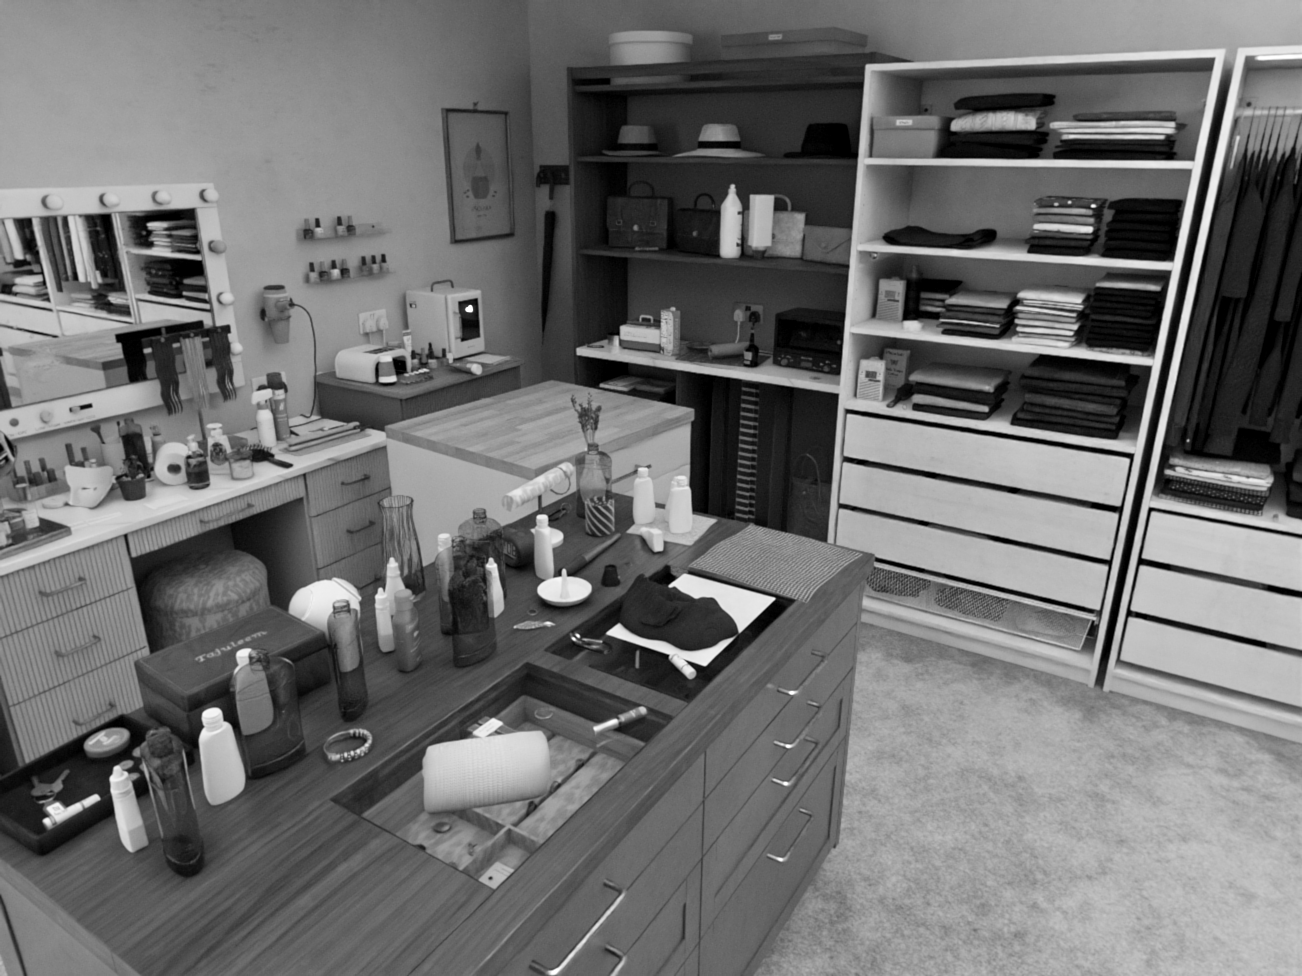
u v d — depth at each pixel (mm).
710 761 1483
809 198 3715
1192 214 2634
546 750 1228
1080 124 2694
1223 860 2375
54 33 2609
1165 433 2910
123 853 1157
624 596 1780
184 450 2834
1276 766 2738
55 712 2463
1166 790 2634
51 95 2633
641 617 1679
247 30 3091
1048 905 2232
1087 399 2910
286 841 1179
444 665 1579
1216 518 2776
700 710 1456
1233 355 2626
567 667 1575
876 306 3420
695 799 1460
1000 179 3327
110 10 2721
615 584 1863
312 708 1457
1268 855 2393
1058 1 3082
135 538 2556
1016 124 2779
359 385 3429
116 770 1134
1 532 2317
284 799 1254
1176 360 2703
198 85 2986
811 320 3594
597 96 3848
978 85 3274
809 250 3529
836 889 2278
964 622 3388
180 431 3165
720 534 2117
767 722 1678
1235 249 2556
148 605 2835
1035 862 2366
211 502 2722
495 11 4034
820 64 3141
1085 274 3269
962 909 2219
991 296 3072
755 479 3975
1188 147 2994
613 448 2716
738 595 1830
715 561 1978
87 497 2657
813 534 3995
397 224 3799
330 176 3479
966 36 3262
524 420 2890
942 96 3349
